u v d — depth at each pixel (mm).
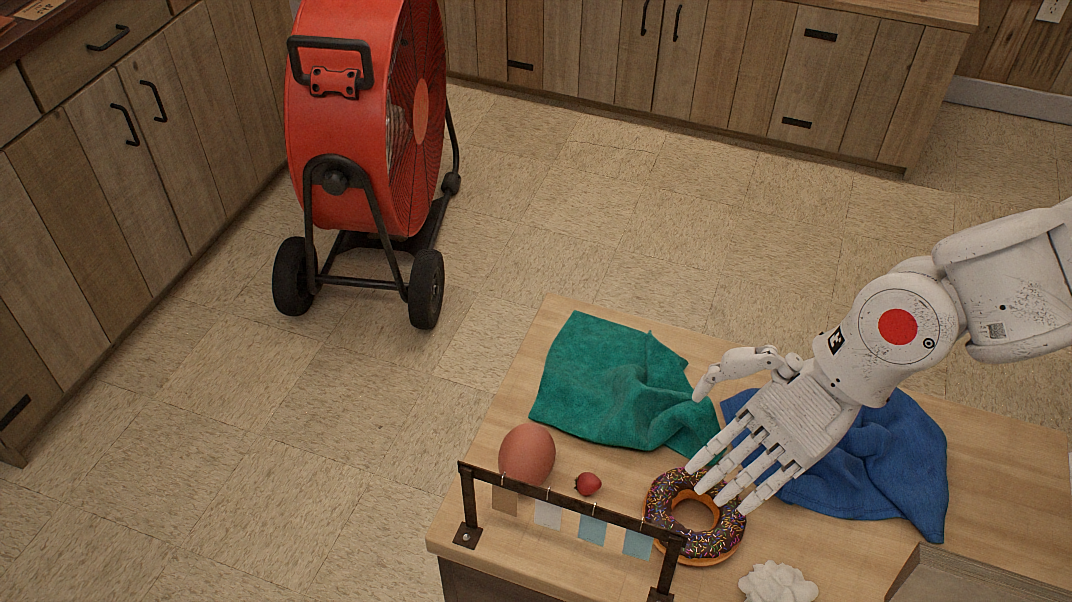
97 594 1746
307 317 2272
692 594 826
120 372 2140
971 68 2895
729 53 2578
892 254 2459
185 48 2061
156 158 2064
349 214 2063
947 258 628
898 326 646
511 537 865
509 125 2875
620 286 2361
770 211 2584
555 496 773
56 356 1925
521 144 2803
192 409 2064
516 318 2276
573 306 1085
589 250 2459
